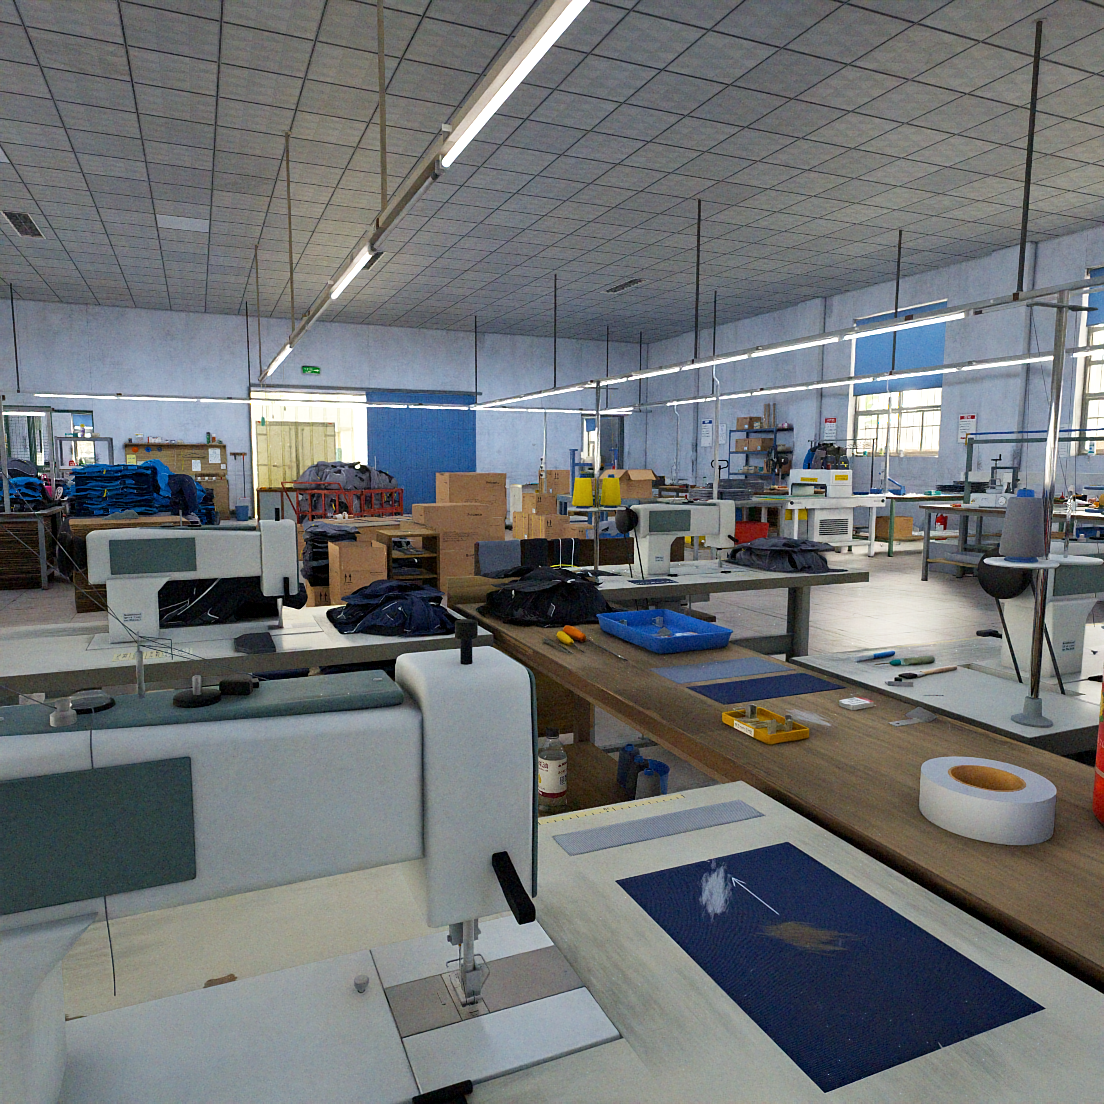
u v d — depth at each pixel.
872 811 0.990
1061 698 1.468
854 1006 0.636
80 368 15.086
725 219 9.623
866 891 0.806
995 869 0.851
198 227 10.034
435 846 0.568
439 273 12.423
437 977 0.665
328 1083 0.553
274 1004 0.632
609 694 1.494
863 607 6.563
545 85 6.212
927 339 12.300
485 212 9.373
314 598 5.622
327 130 7.072
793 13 5.217
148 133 7.163
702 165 7.875
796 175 8.148
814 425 14.366
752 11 5.194
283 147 7.460
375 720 0.549
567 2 1.911
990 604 6.721
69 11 5.234
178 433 15.847
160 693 0.557
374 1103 0.536
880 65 5.899
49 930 0.474
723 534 3.136
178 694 0.537
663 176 8.179
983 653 1.809
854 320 13.617
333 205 9.140
